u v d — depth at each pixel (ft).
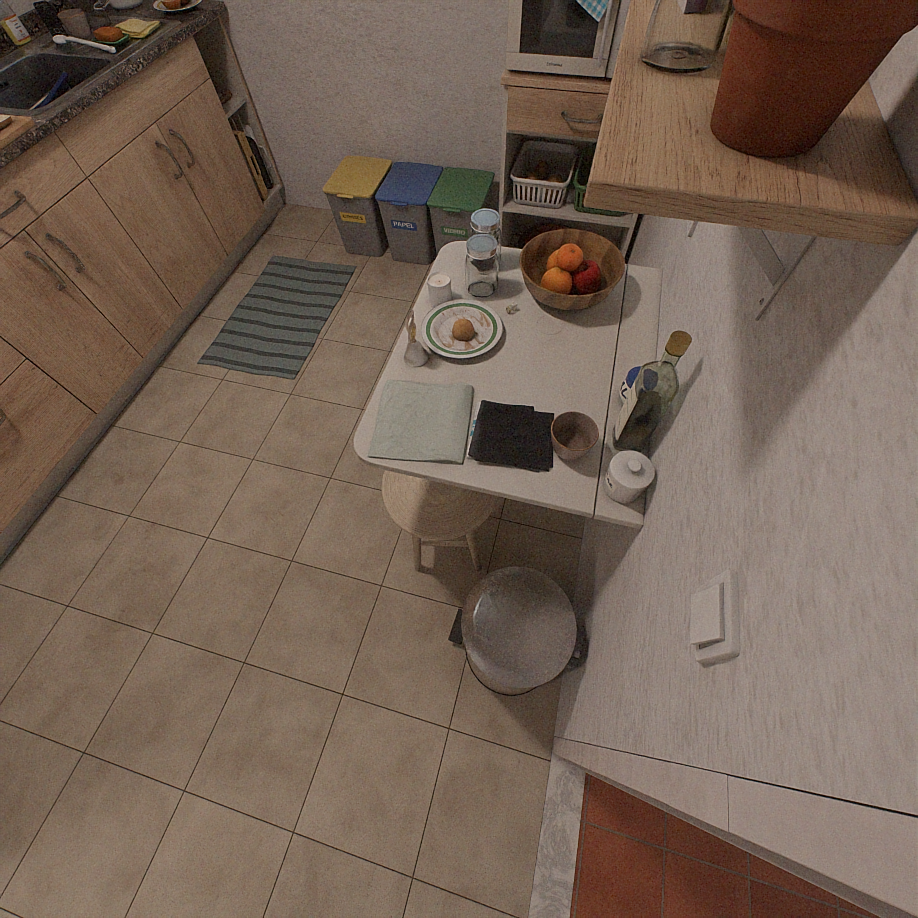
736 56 1.044
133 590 5.107
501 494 2.910
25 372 4.973
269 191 8.331
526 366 3.417
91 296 5.485
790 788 1.077
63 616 4.984
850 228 1.053
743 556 1.477
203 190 6.732
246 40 6.699
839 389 1.172
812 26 0.897
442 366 3.442
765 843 1.078
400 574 5.112
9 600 5.091
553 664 3.392
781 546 1.277
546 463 2.970
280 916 3.708
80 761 4.294
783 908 3.646
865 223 1.036
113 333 5.852
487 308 3.658
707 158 1.148
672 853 3.836
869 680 0.885
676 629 1.899
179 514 5.568
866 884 0.798
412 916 3.685
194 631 4.863
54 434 5.408
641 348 3.473
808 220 1.062
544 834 3.922
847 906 3.641
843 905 3.645
